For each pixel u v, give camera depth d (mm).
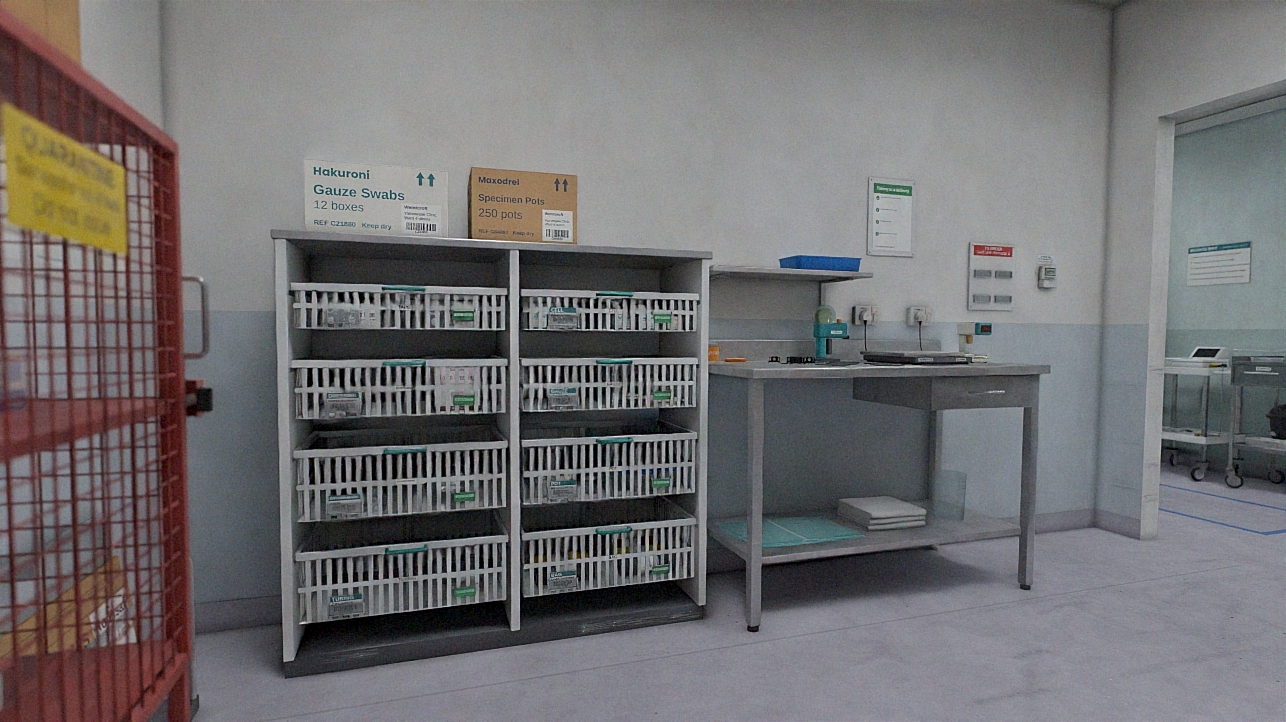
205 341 1047
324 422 2309
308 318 2122
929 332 3141
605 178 2603
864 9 2944
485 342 2472
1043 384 3386
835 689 1899
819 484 2985
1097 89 3409
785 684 1924
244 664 2021
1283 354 4656
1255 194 4804
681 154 2700
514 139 2485
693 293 2348
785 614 2409
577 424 2576
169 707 1090
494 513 2406
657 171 2670
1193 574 2843
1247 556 3083
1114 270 3433
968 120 3156
